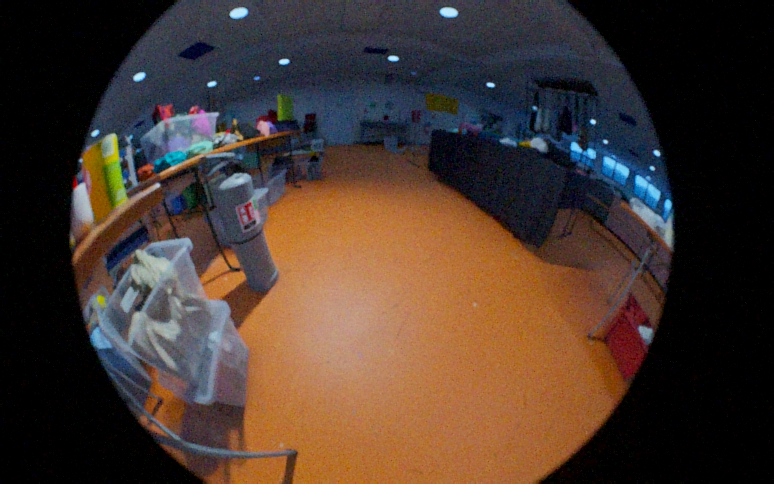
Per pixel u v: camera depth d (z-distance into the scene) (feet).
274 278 3.140
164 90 4.744
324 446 1.020
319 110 18.789
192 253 3.671
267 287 3.016
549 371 1.364
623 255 3.029
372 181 8.379
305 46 7.555
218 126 5.540
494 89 15.259
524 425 0.825
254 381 1.590
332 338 2.373
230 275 3.224
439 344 2.262
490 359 1.905
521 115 21.867
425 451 0.952
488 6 2.462
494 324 2.409
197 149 2.001
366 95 18.766
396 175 9.353
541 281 3.040
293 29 5.761
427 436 1.133
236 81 11.639
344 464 0.828
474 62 8.798
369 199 6.578
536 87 9.120
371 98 19.063
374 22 6.043
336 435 1.173
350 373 1.929
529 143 3.856
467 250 4.143
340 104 18.880
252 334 2.221
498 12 2.570
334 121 19.884
